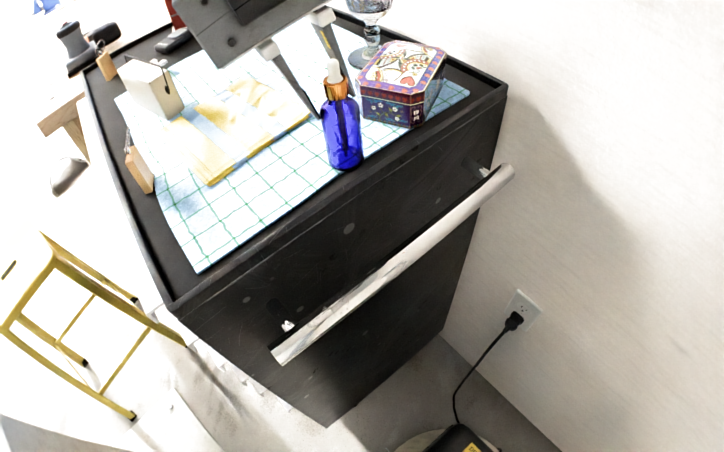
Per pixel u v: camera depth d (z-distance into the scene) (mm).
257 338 406
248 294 345
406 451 873
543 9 351
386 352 828
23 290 687
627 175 385
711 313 355
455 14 455
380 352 793
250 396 1151
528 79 429
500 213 633
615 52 314
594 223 469
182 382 1186
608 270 489
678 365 441
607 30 306
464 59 494
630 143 360
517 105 469
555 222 534
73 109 713
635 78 312
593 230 477
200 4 218
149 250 335
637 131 344
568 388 749
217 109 455
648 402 536
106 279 1216
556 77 394
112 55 645
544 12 353
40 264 730
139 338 1066
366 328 628
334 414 906
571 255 541
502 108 460
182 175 392
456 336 1121
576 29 335
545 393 852
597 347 596
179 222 352
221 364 486
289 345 341
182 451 1030
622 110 346
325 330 356
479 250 753
